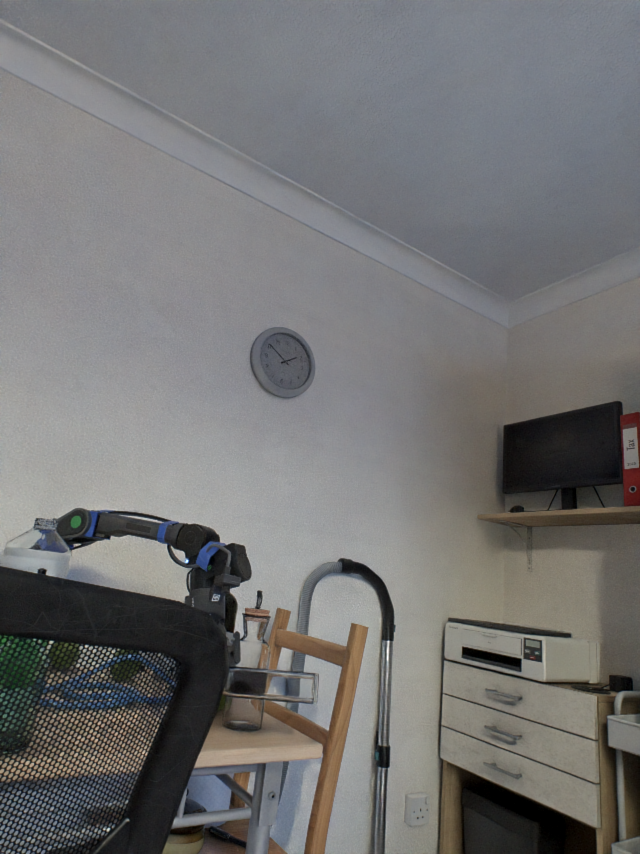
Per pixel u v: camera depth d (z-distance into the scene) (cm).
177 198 176.5
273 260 193.2
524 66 143.2
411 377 220.8
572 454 202.5
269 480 176.7
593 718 151.0
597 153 167.4
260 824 89.5
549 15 130.3
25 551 85.2
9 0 141.9
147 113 171.0
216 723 99.5
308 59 148.3
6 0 142.0
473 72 146.5
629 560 188.7
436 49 141.5
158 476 157.1
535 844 164.1
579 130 160.2
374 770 179.1
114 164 166.6
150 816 38.9
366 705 181.8
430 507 213.9
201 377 170.0
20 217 148.8
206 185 183.4
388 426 209.3
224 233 183.9
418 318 229.3
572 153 168.5
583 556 202.9
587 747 150.4
